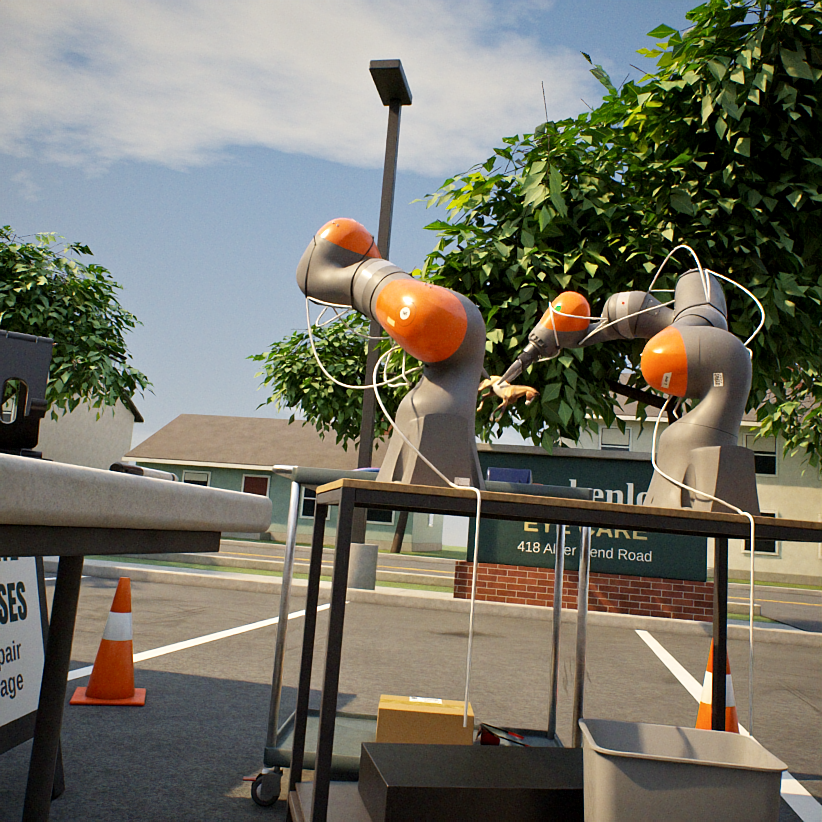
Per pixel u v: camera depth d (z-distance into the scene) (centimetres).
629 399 897.2
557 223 786.1
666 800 123.6
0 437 71.1
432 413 160.2
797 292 751.2
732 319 882.4
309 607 182.4
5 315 2428.6
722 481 171.2
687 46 702.1
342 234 196.5
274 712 204.4
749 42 688.1
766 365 869.7
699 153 710.1
